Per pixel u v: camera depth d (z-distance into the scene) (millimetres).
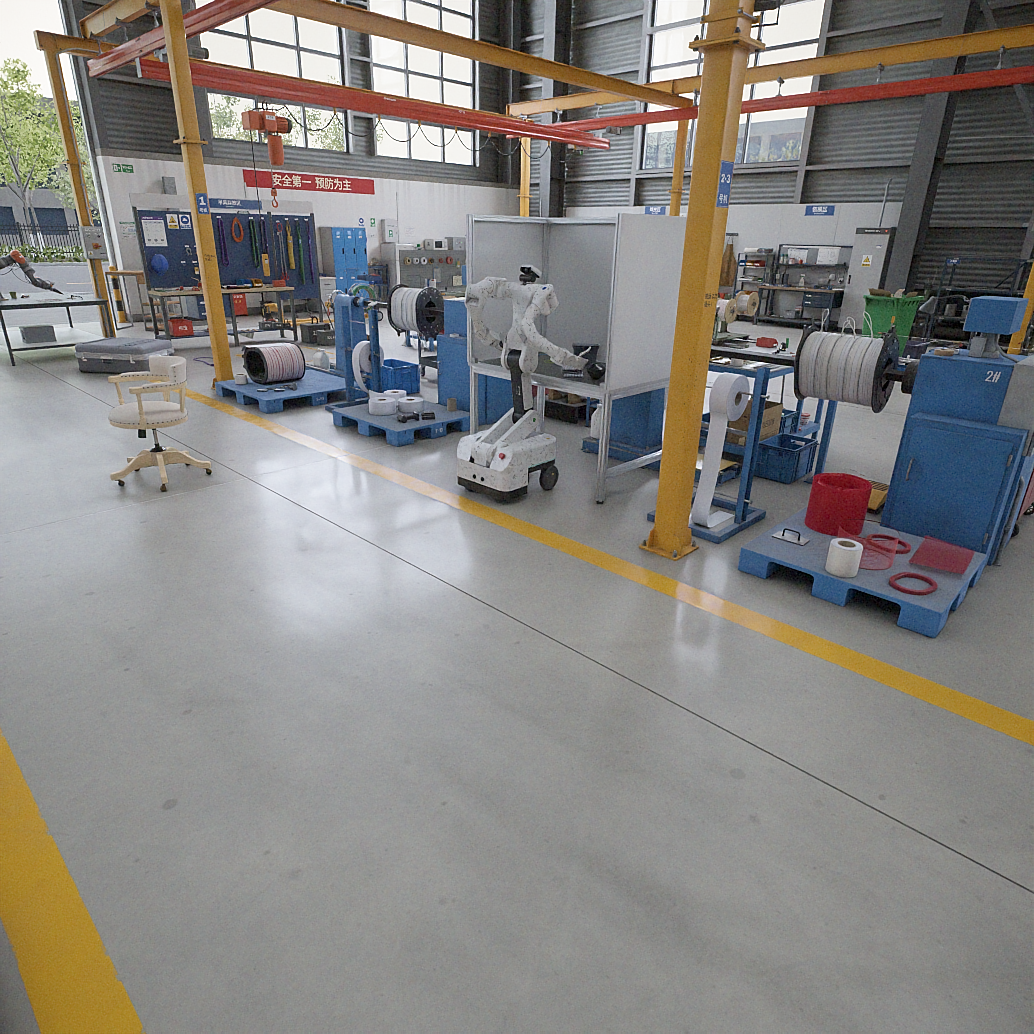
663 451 3842
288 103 14829
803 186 14127
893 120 12844
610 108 16867
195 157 6977
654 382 4747
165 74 7960
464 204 18078
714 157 3210
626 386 4515
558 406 6829
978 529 3786
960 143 12251
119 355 8466
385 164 16902
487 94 18418
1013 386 3632
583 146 13226
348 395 7194
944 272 11719
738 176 15107
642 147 16492
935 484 3878
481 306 4460
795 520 4150
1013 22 11325
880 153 13144
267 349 7404
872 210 13291
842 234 13772
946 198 12584
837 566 3452
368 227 16294
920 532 4000
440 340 6577
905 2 12272
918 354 10663
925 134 11926
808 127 13718
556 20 16646
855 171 13498
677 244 4467
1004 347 11408
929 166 12006
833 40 13191
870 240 13063
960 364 3777
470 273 5010
